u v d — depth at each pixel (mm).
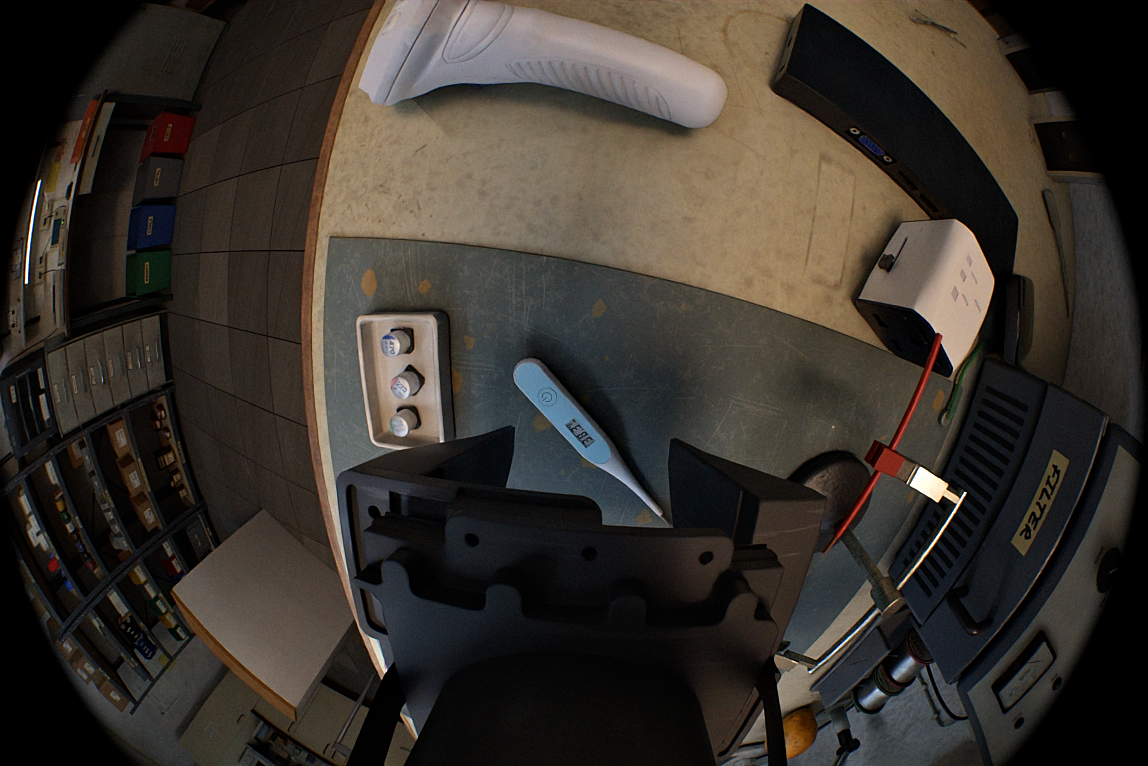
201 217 958
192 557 1578
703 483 104
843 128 113
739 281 156
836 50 87
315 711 1779
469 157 151
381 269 172
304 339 193
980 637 67
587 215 156
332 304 182
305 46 690
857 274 144
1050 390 64
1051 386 63
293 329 1061
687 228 152
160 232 897
